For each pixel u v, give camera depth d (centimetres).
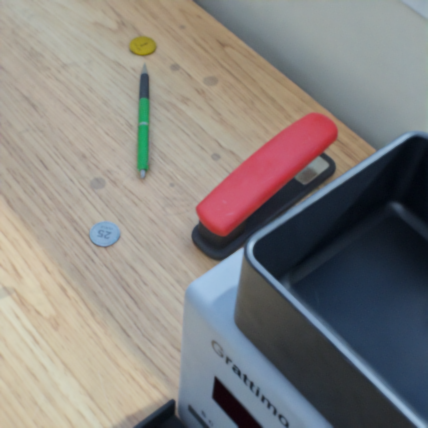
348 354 35.1
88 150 72.3
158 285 64.4
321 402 39.0
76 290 63.7
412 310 43.6
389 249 45.9
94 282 64.2
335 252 45.5
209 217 63.4
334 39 75.5
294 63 82.0
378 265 45.2
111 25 82.3
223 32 82.6
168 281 64.6
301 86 83.0
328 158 72.2
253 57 80.7
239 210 63.5
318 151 66.5
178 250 66.5
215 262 66.0
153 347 61.1
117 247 66.3
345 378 35.9
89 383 59.1
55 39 80.7
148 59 79.6
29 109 74.8
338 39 75.1
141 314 62.7
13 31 81.1
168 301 63.6
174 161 72.1
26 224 67.1
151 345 61.2
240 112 76.1
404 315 43.4
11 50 79.4
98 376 59.5
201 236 66.4
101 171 70.9
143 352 60.8
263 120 75.6
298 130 67.0
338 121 76.1
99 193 69.5
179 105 76.2
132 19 83.1
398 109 73.5
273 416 43.2
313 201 40.1
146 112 74.1
